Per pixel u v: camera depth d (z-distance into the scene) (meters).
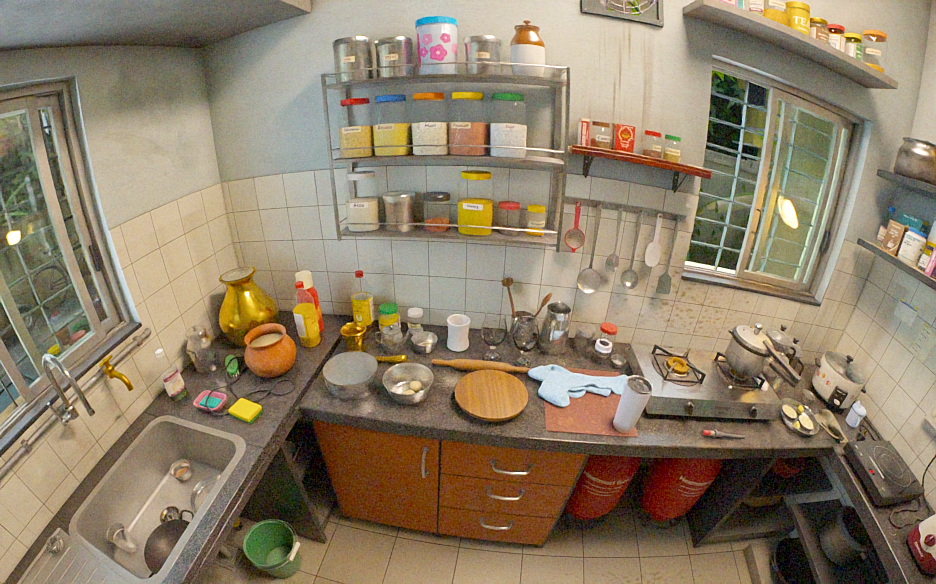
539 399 1.197
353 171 1.322
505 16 0.885
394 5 0.933
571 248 1.291
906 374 0.611
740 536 1.238
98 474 0.909
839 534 0.677
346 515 1.644
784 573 0.962
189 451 1.198
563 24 0.850
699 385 1.047
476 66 0.901
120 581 0.628
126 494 0.964
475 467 1.223
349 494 1.518
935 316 0.471
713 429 0.978
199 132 1.259
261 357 1.251
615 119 0.990
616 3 0.766
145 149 1.017
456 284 1.495
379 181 1.326
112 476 0.917
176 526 0.943
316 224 1.485
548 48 0.915
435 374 1.340
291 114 1.240
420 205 1.346
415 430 1.151
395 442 1.241
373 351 1.479
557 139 1.076
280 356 1.274
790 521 1.169
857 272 0.858
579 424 1.082
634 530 1.484
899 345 0.657
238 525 1.610
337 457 1.376
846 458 0.704
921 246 0.474
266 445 1.058
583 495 1.392
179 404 1.210
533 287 1.418
